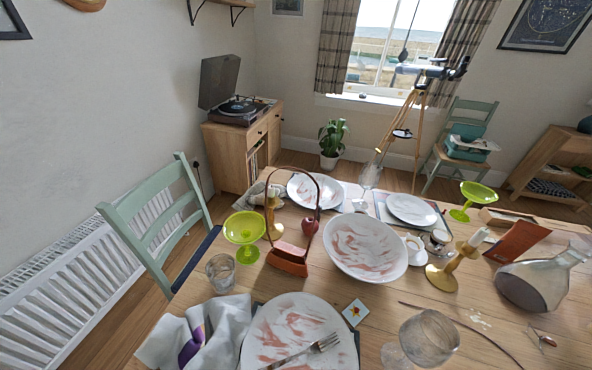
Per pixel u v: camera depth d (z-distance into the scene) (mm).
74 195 947
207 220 1100
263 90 2576
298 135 2795
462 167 1993
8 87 700
